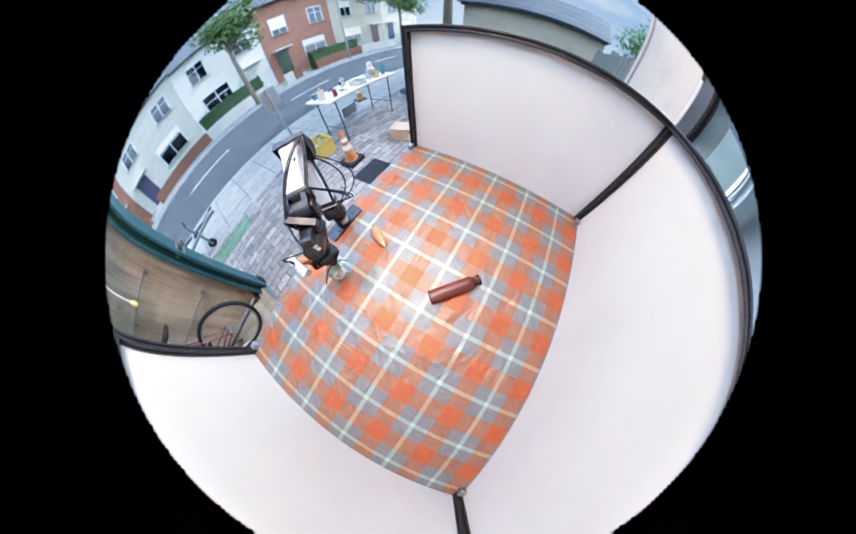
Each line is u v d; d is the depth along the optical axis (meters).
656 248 0.260
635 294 0.290
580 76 0.291
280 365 0.497
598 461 0.128
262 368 0.469
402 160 0.895
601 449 0.145
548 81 0.367
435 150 0.927
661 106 0.248
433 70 0.515
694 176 0.135
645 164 0.336
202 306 0.816
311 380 0.489
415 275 0.652
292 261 0.402
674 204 0.212
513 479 0.252
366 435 0.425
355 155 2.039
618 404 0.187
